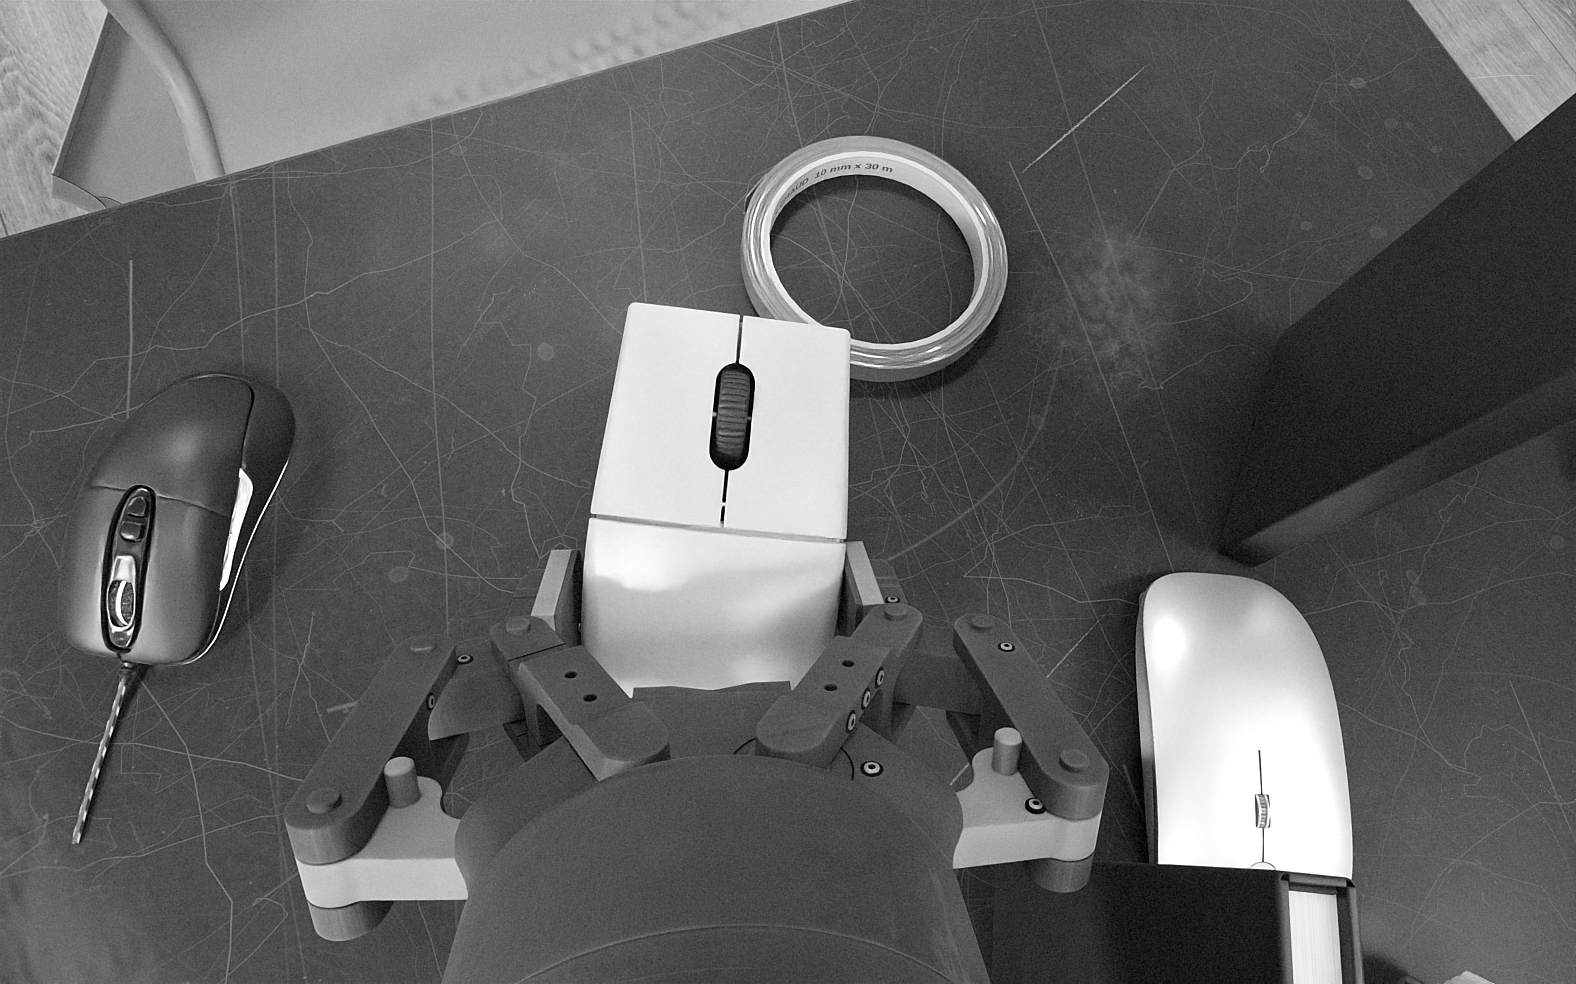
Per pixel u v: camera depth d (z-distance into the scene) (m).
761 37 0.366
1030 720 0.179
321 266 0.313
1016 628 0.310
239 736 0.268
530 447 0.305
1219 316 0.358
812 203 0.347
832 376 0.233
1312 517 0.286
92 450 0.285
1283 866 0.280
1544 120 0.250
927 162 0.348
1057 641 0.311
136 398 0.291
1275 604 0.309
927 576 0.311
